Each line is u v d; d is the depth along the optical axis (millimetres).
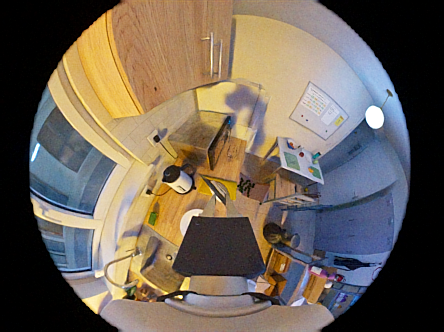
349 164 607
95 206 159
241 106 581
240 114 648
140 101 91
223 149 792
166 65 88
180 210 509
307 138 994
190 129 529
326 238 577
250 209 1320
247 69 613
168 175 404
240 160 736
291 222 1144
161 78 100
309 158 1045
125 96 74
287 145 1128
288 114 882
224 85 469
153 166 442
